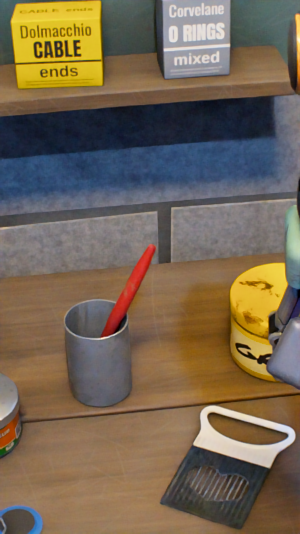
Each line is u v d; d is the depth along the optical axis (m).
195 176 0.950
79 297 0.933
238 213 0.979
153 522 0.710
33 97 0.779
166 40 0.778
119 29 0.830
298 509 0.715
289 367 0.365
